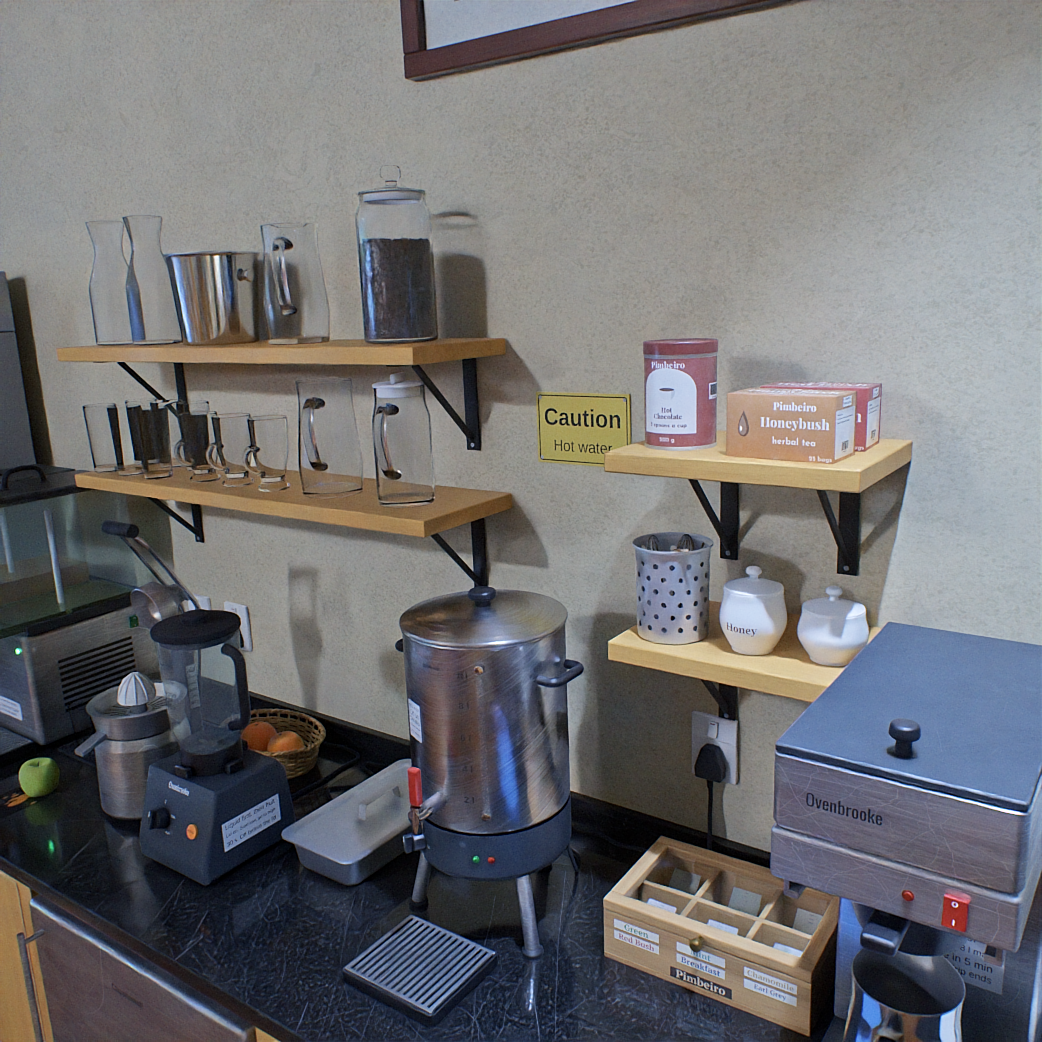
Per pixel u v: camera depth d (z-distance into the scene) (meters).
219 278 1.767
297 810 1.818
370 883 1.581
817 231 1.293
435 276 1.686
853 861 0.879
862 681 1.032
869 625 1.366
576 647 1.679
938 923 0.844
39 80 2.241
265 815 1.655
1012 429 1.206
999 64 1.132
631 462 1.259
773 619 1.246
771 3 1.255
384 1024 1.271
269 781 1.655
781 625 1.254
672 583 1.296
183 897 1.563
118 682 2.227
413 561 1.865
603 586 1.618
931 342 1.239
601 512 1.589
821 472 1.115
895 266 1.245
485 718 1.309
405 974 1.333
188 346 1.796
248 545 2.155
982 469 1.236
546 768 1.364
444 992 1.320
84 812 1.842
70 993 1.692
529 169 1.530
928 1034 0.949
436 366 1.728
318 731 2.018
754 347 1.377
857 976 1.039
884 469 1.172
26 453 2.496
